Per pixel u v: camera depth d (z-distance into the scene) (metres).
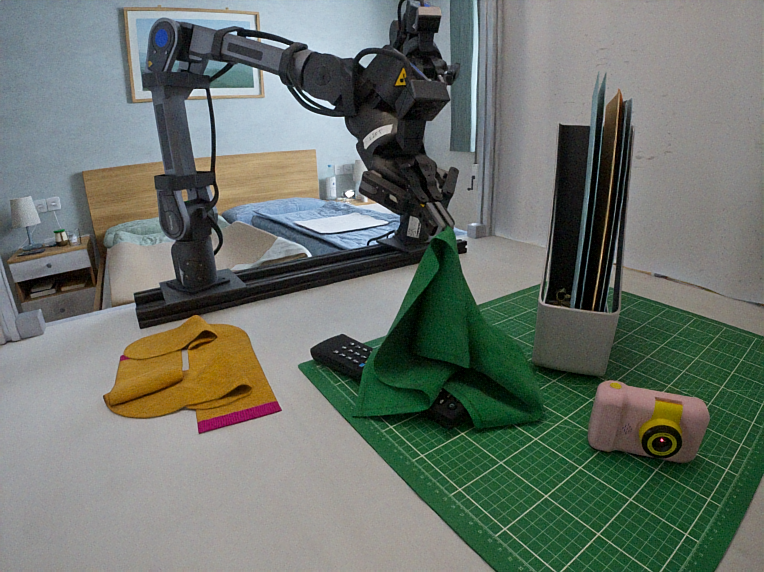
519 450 0.359
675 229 0.775
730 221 0.668
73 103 2.166
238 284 0.708
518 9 0.936
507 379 0.392
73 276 2.440
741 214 0.643
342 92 0.482
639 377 0.457
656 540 0.255
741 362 0.469
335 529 0.289
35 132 2.087
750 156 0.607
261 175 2.977
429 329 0.439
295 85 0.501
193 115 2.614
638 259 0.848
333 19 2.947
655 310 0.639
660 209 0.787
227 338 0.586
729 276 0.684
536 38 0.912
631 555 0.247
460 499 0.310
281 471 0.346
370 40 3.175
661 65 0.699
